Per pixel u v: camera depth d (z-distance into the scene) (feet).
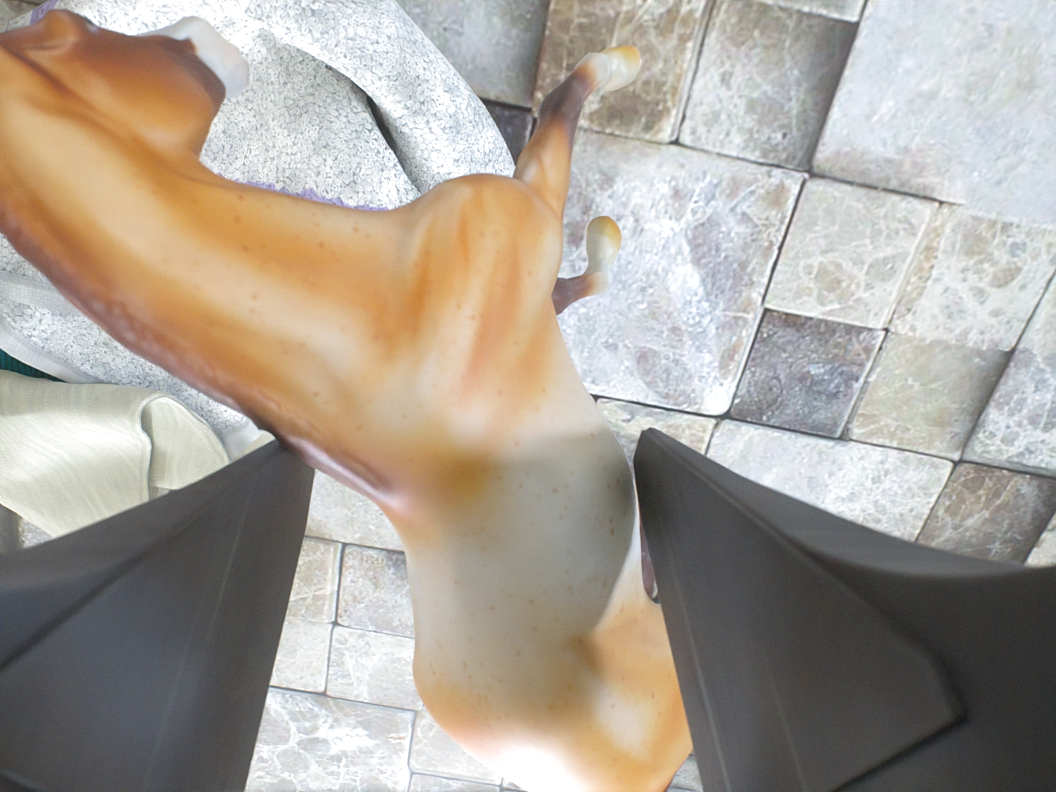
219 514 0.318
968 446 1.011
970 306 0.925
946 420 0.995
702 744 0.376
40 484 1.038
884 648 0.211
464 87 0.783
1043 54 0.801
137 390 0.938
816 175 0.864
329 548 1.129
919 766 0.204
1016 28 0.792
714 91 0.829
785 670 0.276
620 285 0.930
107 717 0.234
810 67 0.815
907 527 1.072
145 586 0.255
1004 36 0.795
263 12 0.683
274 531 0.397
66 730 0.212
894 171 0.859
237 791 0.360
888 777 0.219
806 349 0.958
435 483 0.422
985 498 1.046
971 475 1.030
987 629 0.175
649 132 0.850
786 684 0.276
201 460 1.017
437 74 0.754
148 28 0.747
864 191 0.870
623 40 0.810
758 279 0.920
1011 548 1.081
